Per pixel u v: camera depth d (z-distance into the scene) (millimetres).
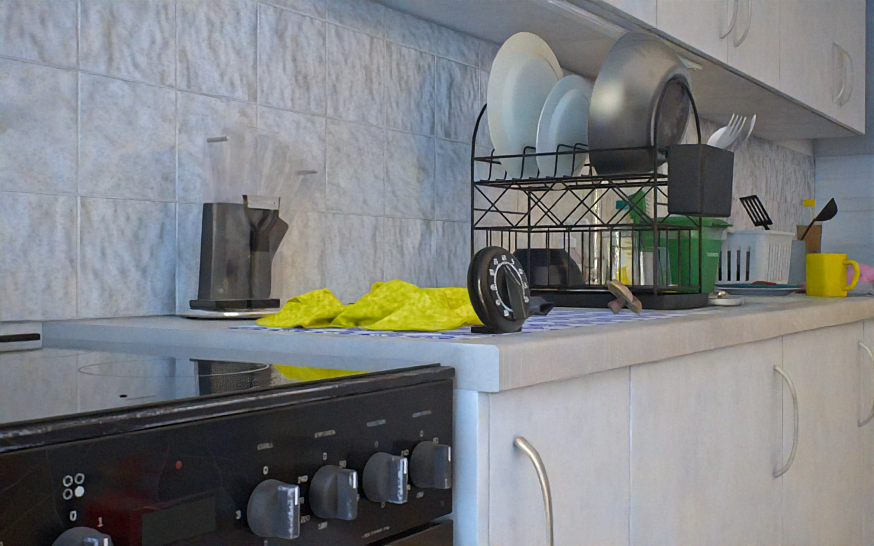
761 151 3489
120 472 572
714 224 2447
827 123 3120
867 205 3983
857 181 4003
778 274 2698
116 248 1262
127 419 575
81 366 817
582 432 1031
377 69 1701
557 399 985
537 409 952
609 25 1817
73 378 731
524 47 1756
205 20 1383
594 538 1055
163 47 1323
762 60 2433
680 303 1615
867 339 2166
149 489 589
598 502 1063
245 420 653
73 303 1211
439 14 1778
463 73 1921
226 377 740
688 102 1703
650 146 1564
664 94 1586
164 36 1324
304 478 700
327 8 1594
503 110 1704
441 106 1859
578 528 1024
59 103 1194
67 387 677
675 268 2463
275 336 989
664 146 1668
